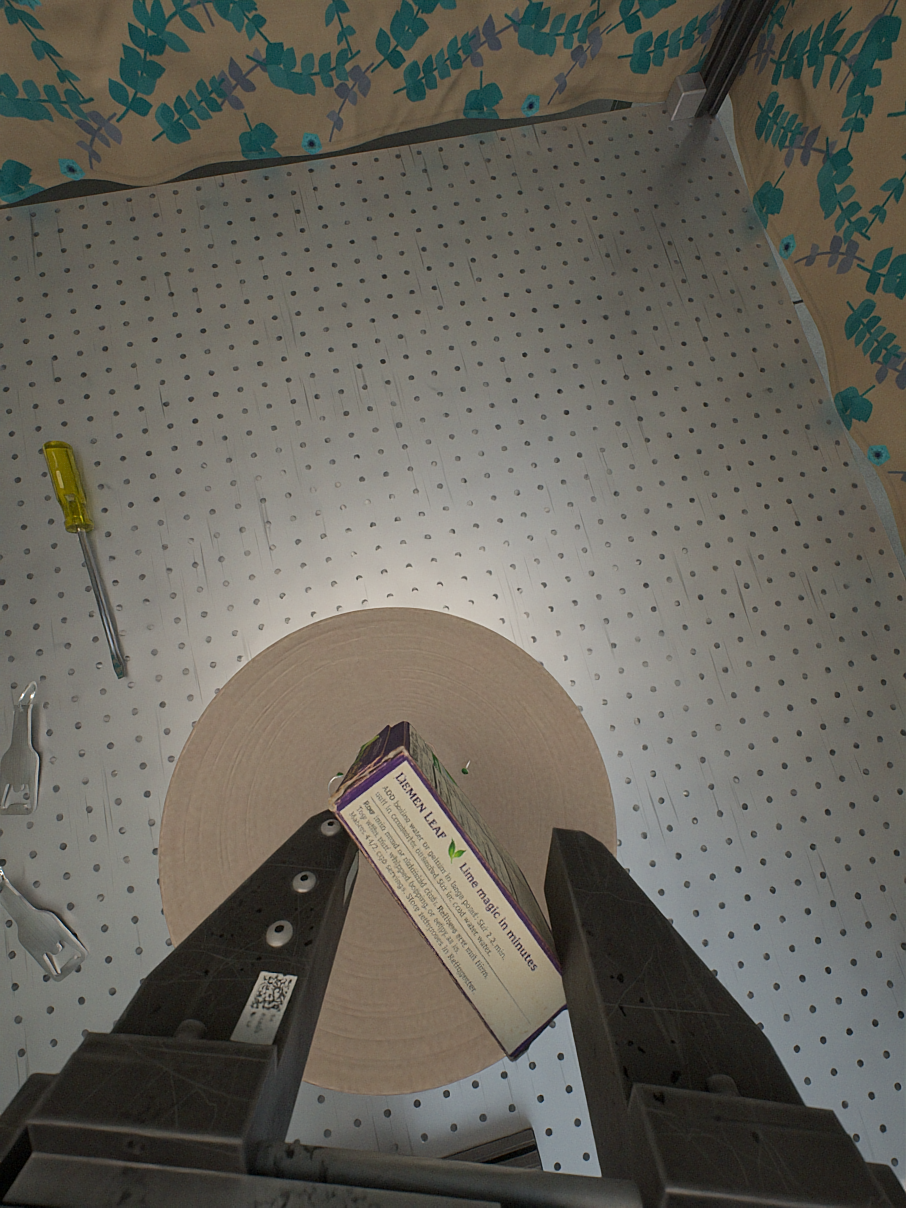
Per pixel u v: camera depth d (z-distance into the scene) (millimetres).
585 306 517
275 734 348
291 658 330
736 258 535
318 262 512
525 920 131
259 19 424
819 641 467
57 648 436
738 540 481
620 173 547
